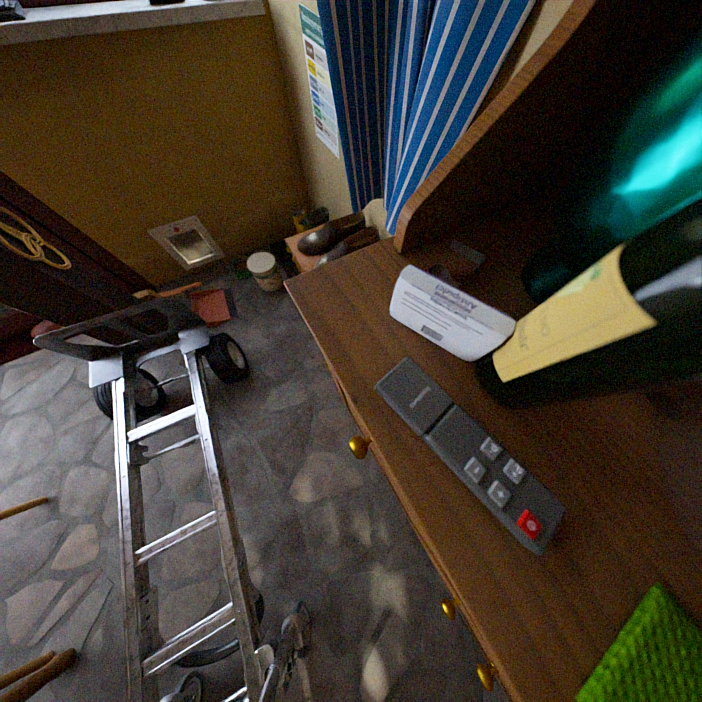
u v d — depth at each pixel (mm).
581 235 172
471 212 279
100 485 918
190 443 832
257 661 553
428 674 736
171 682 712
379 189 641
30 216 877
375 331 229
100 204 934
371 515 907
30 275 677
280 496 923
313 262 812
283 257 1445
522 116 197
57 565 815
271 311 1281
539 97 190
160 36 706
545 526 151
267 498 919
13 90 656
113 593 791
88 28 596
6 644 734
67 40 638
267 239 1452
